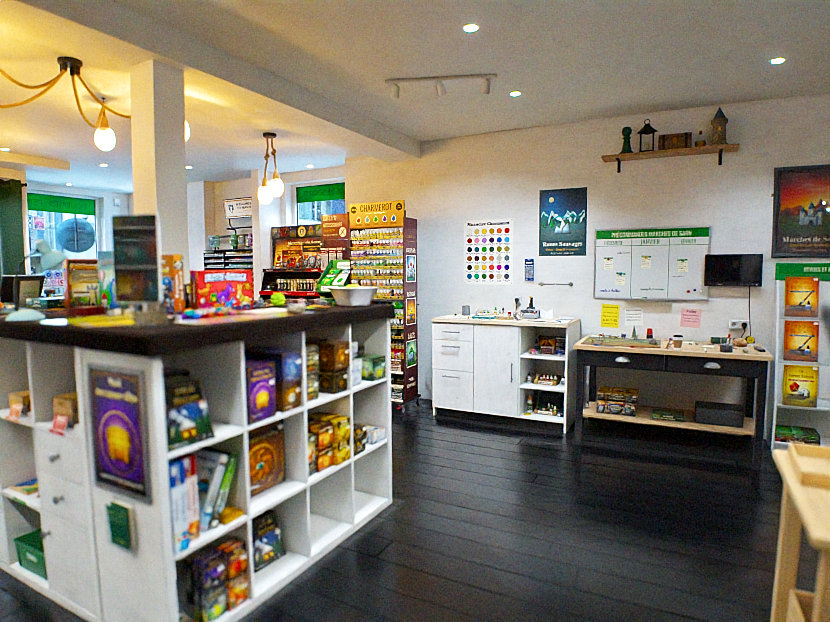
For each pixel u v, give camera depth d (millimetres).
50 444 1926
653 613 1955
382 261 4825
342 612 1990
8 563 2200
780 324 3752
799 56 2998
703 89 3617
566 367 4159
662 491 3063
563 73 3361
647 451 3755
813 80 3379
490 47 2967
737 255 3929
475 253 5006
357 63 3195
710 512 2778
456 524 2700
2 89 3280
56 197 7138
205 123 4211
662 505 2879
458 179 5032
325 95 3783
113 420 1704
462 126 4636
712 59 3087
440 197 5137
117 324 1842
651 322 4313
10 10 2091
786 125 3756
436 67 3268
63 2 2179
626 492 3060
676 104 3965
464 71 3335
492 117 4359
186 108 3808
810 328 3650
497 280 4922
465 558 2374
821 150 3665
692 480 3215
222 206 6985
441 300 5217
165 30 2633
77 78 3146
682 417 3855
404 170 5303
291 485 2264
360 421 2975
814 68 3172
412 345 4894
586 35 2799
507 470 3433
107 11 2356
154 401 1601
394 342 4801
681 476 3281
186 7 2459
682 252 4151
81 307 2249
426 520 2746
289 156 5493
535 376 4728
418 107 4085
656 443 3924
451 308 5171
